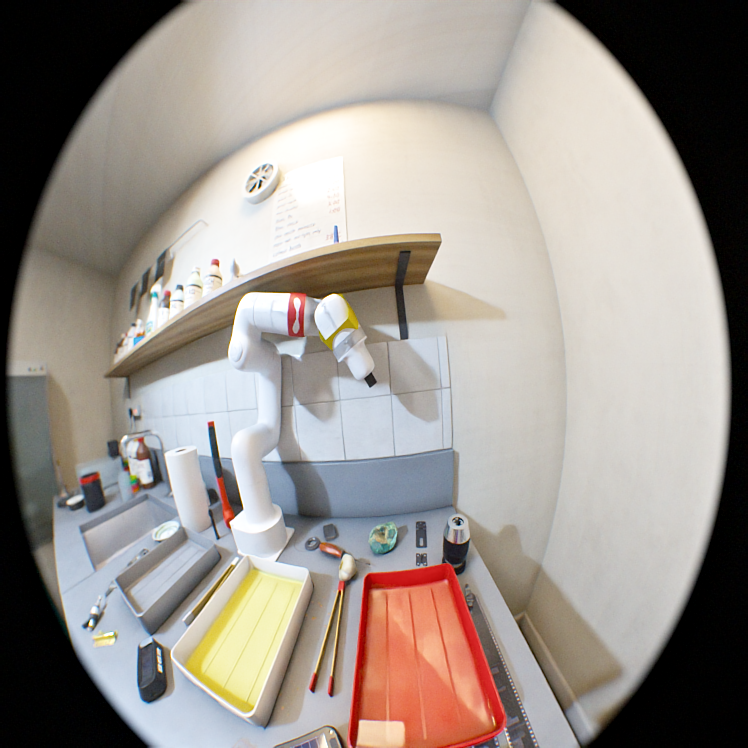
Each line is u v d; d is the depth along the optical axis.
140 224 0.499
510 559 0.483
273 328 0.347
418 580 0.261
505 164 0.426
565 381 0.447
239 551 0.331
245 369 0.353
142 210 0.439
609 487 0.241
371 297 0.493
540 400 0.460
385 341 0.494
